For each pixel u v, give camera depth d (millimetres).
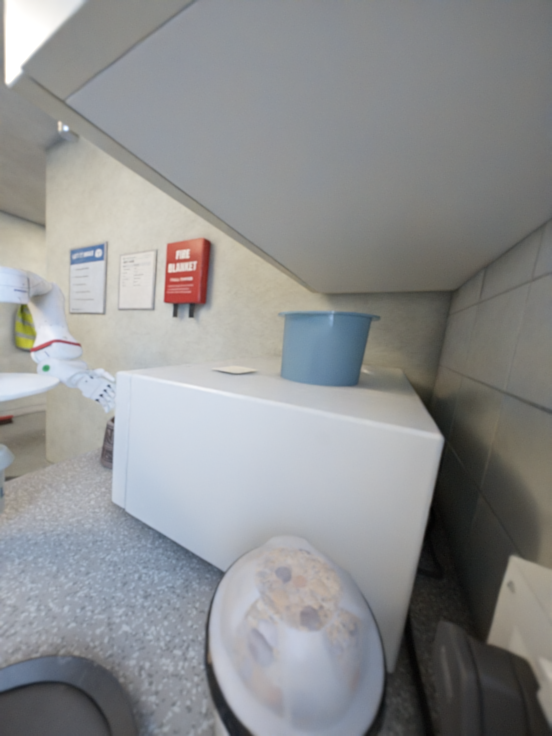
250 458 227
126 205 1026
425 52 99
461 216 222
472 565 251
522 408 212
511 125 129
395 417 191
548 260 211
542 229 229
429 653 203
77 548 279
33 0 105
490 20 88
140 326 1029
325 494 196
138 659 189
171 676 181
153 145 158
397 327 590
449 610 237
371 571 183
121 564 263
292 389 269
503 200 194
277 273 727
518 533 190
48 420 1472
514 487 204
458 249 297
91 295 1171
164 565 265
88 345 1222
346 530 190
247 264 772
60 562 261
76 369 665
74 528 306
